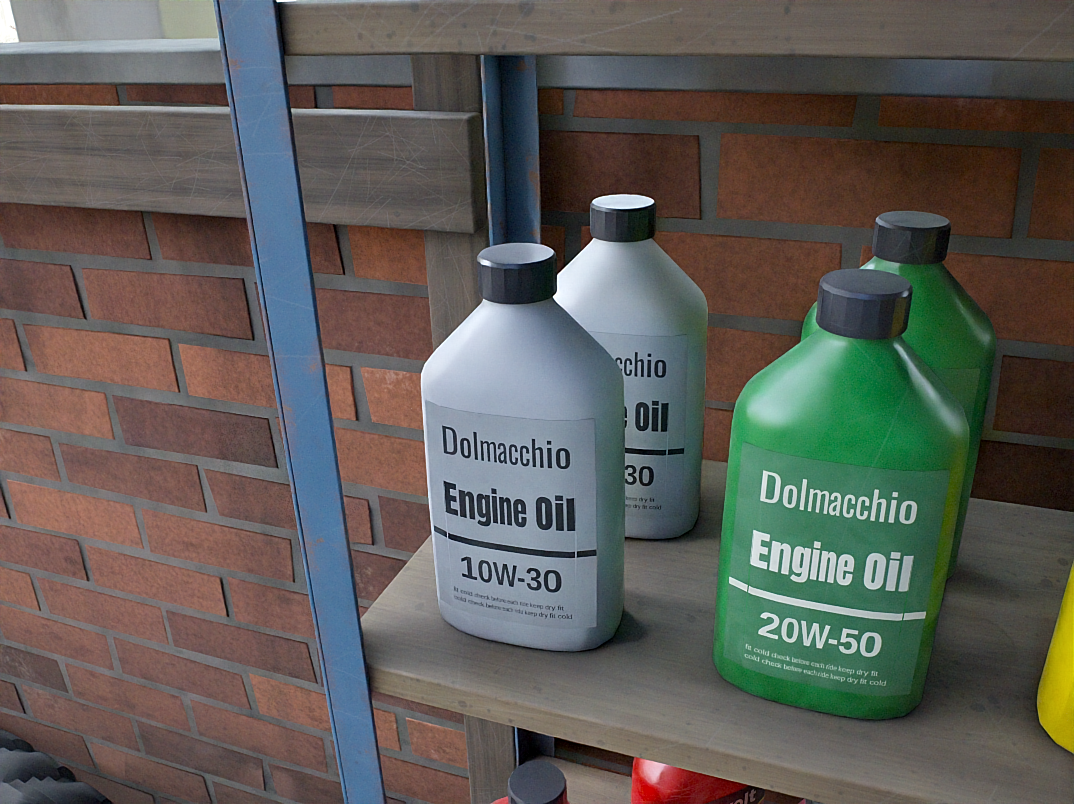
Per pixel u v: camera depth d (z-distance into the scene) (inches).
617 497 19.35
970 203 26.55
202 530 43.97
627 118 29.05
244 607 45.25
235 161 30.51
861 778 17.10
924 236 19.24
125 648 50.30
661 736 18.25
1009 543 23.80
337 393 37.60
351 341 36.29
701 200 29.35
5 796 25.87
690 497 24.06
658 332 21.85
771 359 30.61
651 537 24.31
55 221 39.10
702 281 30.36
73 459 45.18
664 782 26.65
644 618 21.53
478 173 28.22
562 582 19.59
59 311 41.20
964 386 19.88
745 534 17.66
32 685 55.59
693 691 19.32
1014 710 18.51
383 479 38.65
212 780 52.96
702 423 23.69
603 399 18.05
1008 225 26.44
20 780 26.34
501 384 18.05
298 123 29.10
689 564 23.41
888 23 11.76
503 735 38.99
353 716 21.02
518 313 17.82
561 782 24.14
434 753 44.94
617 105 28.92
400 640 21.05
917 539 16.42
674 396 22.54
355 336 36.12
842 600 17.27
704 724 18.47
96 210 38.04
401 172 28.57
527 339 17.85
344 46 14.48
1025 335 27.53
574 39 13.22
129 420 42.57
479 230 28.97
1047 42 11.24
